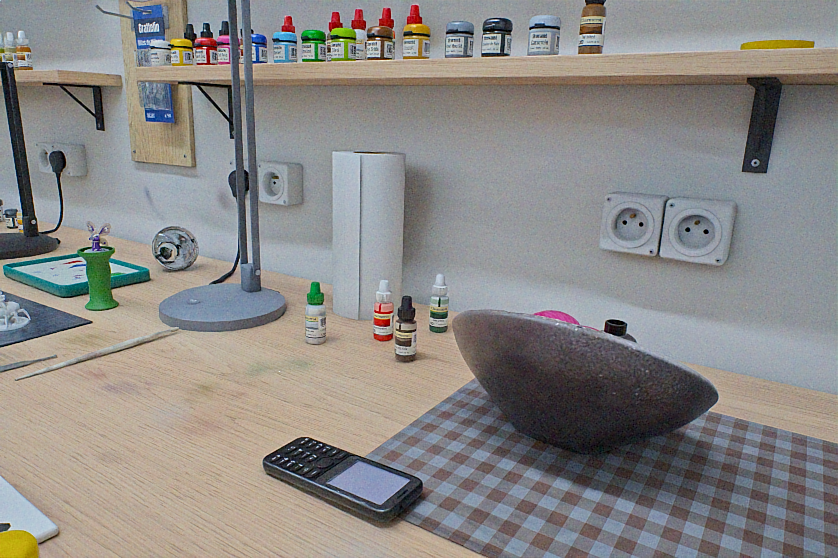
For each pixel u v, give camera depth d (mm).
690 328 731
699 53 556
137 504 432
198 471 474
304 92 984
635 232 722
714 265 703
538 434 477
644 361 411
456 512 432
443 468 487
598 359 415
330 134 972
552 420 458
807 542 413
